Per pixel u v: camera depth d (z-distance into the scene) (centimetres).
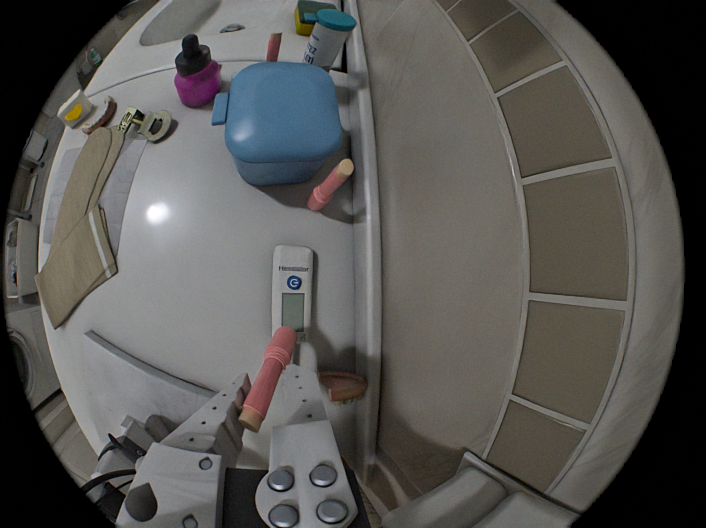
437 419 12.3
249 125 11.3
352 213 21.9
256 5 24.9
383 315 20.0
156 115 12.5
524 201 7.3
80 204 10.2
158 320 15.3
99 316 12.2
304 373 9.6
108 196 12.3
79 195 10.0
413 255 15.7
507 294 8.5
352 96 20.0
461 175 10.7
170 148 14.9
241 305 18.3
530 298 7.3
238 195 17.9
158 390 13.5
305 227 20.3
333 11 9.7
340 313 21.7
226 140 11.5
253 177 15.8
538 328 6.7
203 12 18.8
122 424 9.8
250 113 11.2
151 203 14.7
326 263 21.1
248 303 18.5
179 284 16.1
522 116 6.1
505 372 8.1
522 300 7.7
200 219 16.7
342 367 21.9
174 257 15.9
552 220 6.0
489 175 8.9
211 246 17.2
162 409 13.4
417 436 14.1
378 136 19.1
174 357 15.7
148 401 12.9
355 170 20.5
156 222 15.0
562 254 5.7
